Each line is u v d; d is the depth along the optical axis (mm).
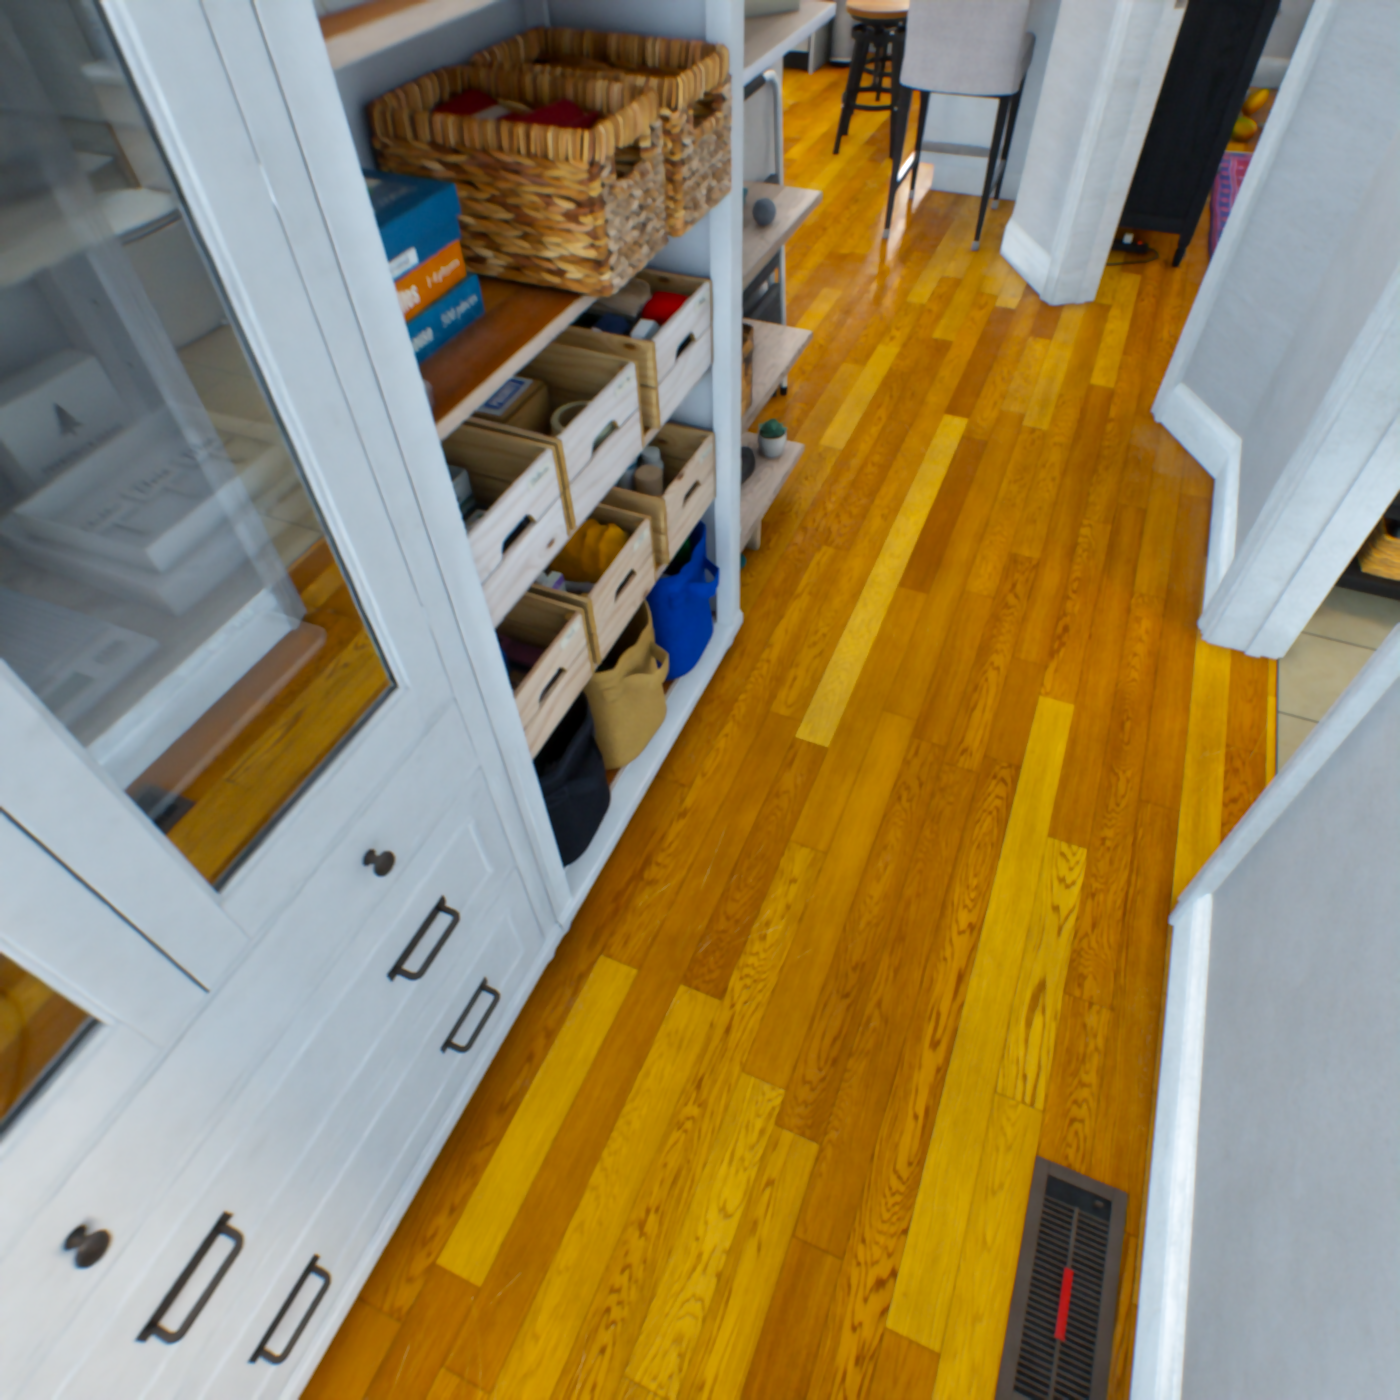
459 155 1081
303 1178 1073
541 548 1230
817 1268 1351
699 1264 1357
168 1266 888
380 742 963
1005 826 1862
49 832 630
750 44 1605
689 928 1723
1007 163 3985
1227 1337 1063
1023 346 3189
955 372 3079
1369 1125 912
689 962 1677
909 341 3228
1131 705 2074
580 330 1398
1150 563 2402
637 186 1127
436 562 970
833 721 2059
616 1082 1536
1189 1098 1385
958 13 3162
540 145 1031
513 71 1168
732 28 1243
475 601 1057
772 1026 1595
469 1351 1291
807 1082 1530
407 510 892
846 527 2528
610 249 1112
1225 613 2127
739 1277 1345
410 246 981
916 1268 1348
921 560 2428
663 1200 1415
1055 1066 1540
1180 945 1633
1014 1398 1241
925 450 2772
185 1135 855
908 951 1684
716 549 1965
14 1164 684
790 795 1924
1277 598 2048
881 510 2577
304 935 937
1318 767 1306
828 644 2223
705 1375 1268
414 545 919
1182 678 2126
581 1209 1409
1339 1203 922
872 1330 1299
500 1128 1490
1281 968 1226
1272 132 2240
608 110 1150
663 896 1770
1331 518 1861
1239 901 1457
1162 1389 1160
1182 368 2714
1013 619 2269
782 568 2416
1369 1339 811
